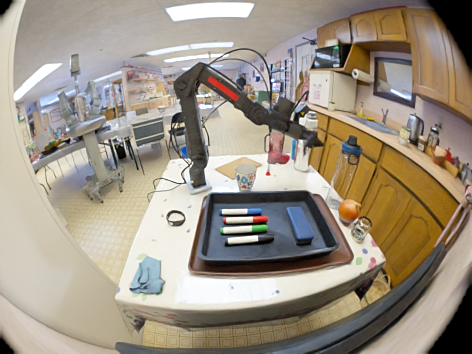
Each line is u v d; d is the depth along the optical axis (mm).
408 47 393
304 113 483
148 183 2095
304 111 480
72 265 355
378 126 1097
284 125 498
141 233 459
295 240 394
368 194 998
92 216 1525
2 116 119
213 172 763
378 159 865
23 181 217
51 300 204
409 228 540
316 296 295
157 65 5764
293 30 2145
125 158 2915
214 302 287
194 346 592
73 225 1371
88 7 662
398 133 874
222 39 3128
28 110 3209
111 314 453
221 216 504
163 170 2387
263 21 1929
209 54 4473
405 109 792
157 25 1825
